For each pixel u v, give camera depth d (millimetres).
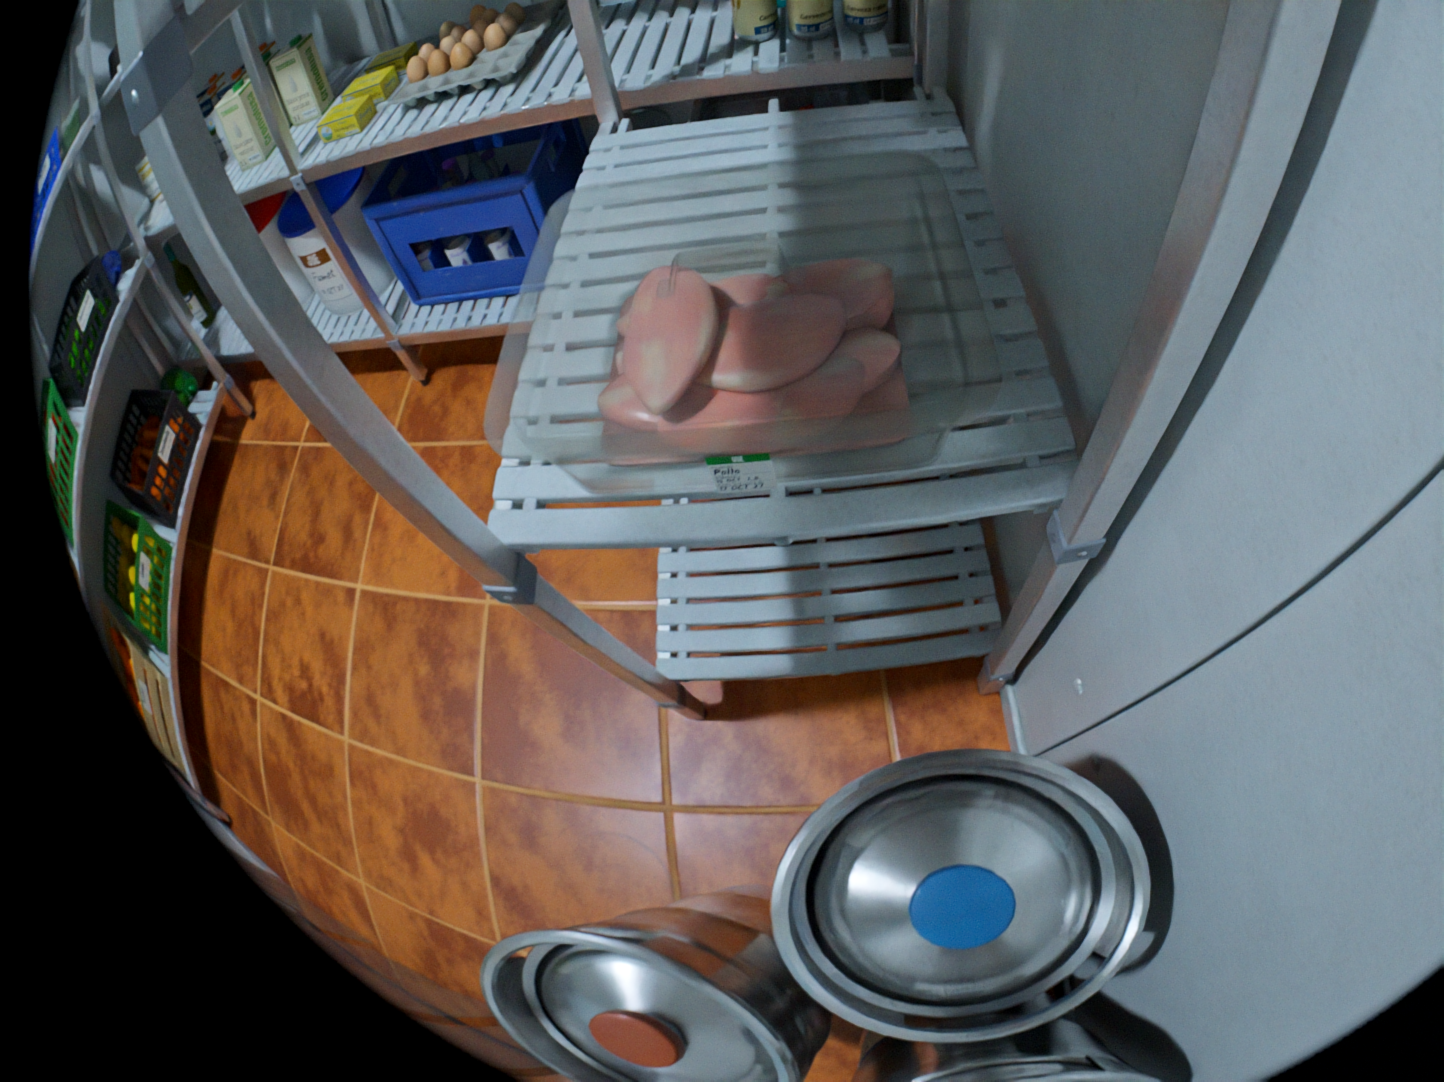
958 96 848
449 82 881
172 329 1051
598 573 984
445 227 1043
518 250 1142
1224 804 266
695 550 1023
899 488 453
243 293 183
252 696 640
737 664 743
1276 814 214
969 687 870
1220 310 267
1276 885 191
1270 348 260
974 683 874
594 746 779
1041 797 385
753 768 780
